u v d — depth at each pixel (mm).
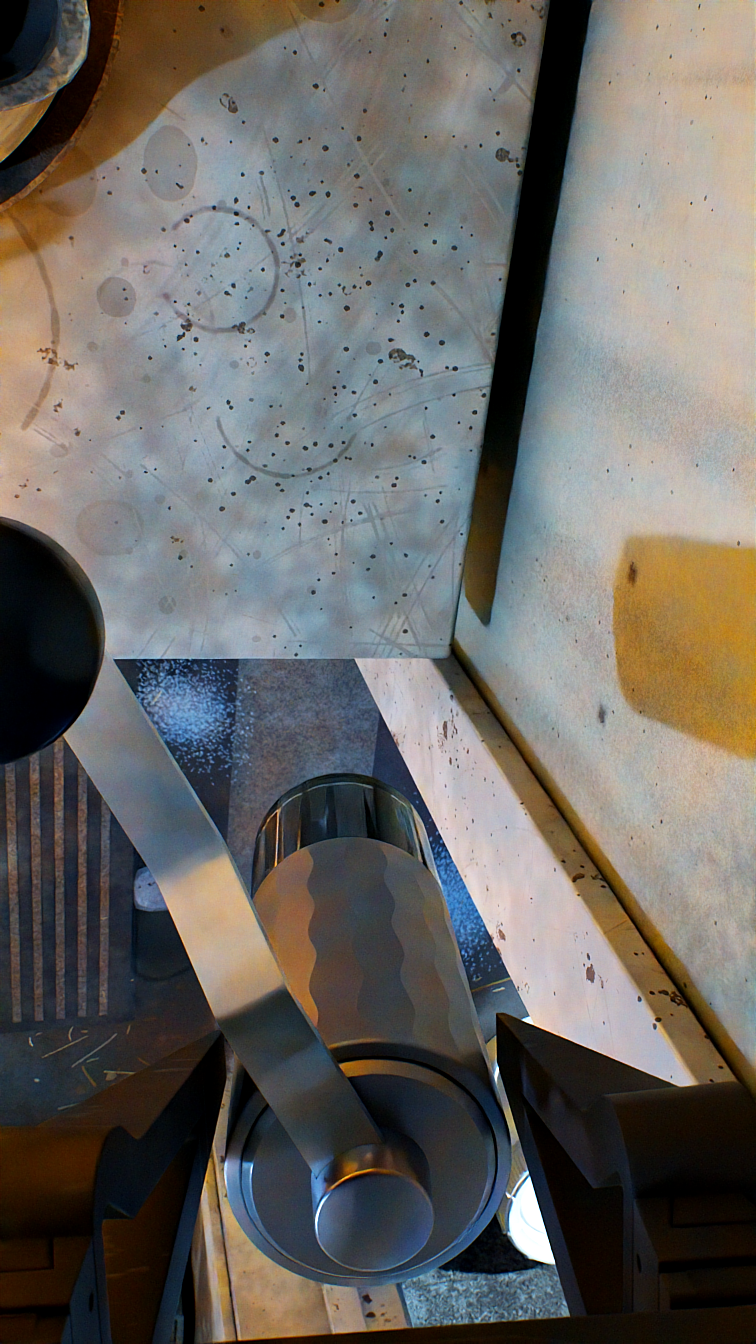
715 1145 149
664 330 385
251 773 1582
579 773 451
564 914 423
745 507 339
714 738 356
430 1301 1824
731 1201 146
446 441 486
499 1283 1868
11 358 427
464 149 436
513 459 517
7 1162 147
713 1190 147
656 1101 154
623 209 414
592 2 438
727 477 349
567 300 461
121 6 368
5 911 1576
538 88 489
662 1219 142
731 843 347
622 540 415
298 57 408
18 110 305
